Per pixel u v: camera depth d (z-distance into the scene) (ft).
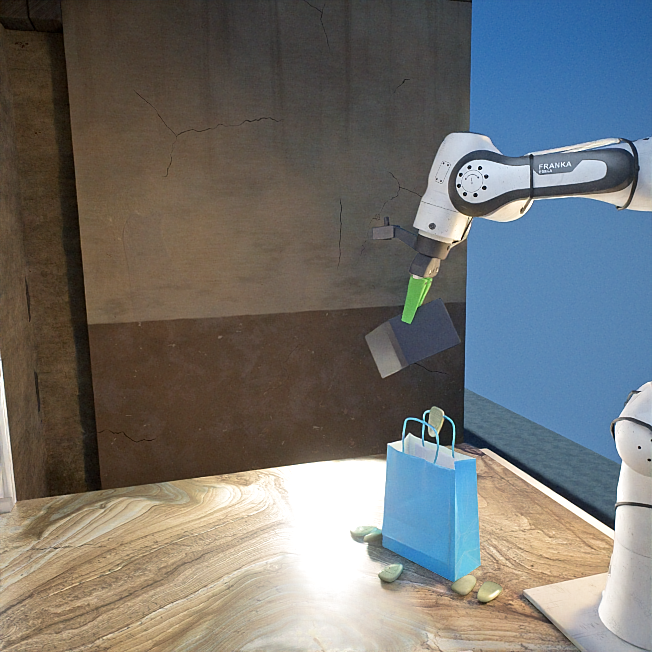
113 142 8.931
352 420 10.745
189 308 9.617
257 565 3.863
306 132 9.739
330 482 5.083
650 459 2.686
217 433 10.058
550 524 4.315
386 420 10.942
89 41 8.641
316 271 10.138
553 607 3.336
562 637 3.146
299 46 9.505
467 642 3.122
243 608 3.432
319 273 10.158
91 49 8.664
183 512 4.597
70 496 4.908
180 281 9.513
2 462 4.692
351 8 9.652
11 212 8.297
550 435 14.021
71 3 8.504
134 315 9.387
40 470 9.126
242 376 10.037
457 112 10.448
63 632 3.256
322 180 9.934
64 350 9.525
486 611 3.367
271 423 10.309
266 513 4.557
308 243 10.025
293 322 10.154
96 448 9.914
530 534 4.183
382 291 10.541
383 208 10.317
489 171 2.927
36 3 8.188
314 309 10.228
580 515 4.458
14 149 8.730
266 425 10.288
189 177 9.318
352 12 9.666
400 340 3.653
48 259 9.273
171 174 9.235
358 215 10.205
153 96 8.996
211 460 10.098
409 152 10.302
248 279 9.823
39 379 9.491
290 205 9.842
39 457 9.126
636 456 2.727
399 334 3.657
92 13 8.599
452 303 10.977
